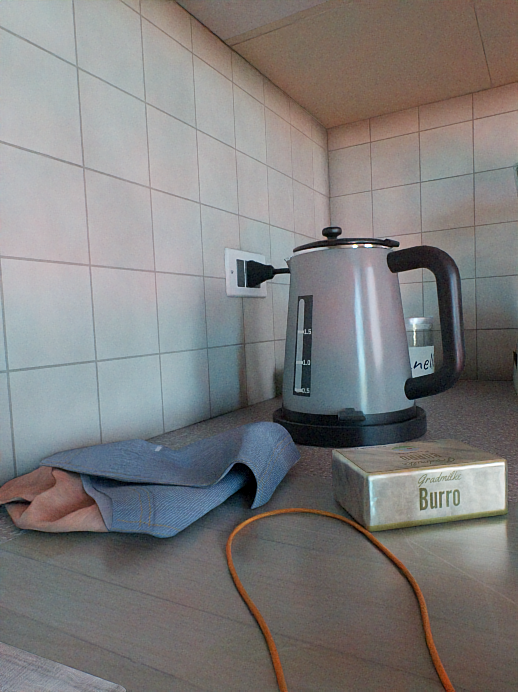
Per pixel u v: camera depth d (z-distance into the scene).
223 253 0.737
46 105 0.475
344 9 0.674
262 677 0.188
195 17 0.678
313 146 1.029
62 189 0.490
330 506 0.356
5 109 0.439
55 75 0.484
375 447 0.366
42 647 0.211
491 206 0.947
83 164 0.513
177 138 0.646
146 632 0.219
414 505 0.313
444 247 0.994
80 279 0.509
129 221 0.570
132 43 0.576
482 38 0.761
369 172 1.055
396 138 1.023
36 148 0.466
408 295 1.035
